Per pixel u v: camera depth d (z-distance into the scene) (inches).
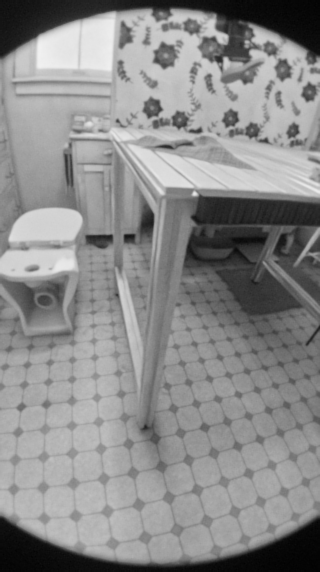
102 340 47.90
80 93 61.96
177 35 31.72
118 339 48.51
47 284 46.20
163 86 36.22
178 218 15.47
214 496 29.14
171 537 24.97
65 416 35.66
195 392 41.25
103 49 57.91
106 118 60.63
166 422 36.75
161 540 24.60
